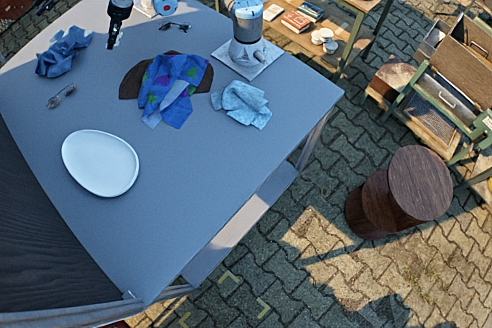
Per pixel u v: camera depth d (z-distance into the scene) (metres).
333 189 1.735
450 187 1.106
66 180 0.776
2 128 0.781
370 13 2.325
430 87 1.410
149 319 1.461
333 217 1.673
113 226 0.732
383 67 1.706
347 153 1.817
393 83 1.662
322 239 1.629
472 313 1.431
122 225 0.734
